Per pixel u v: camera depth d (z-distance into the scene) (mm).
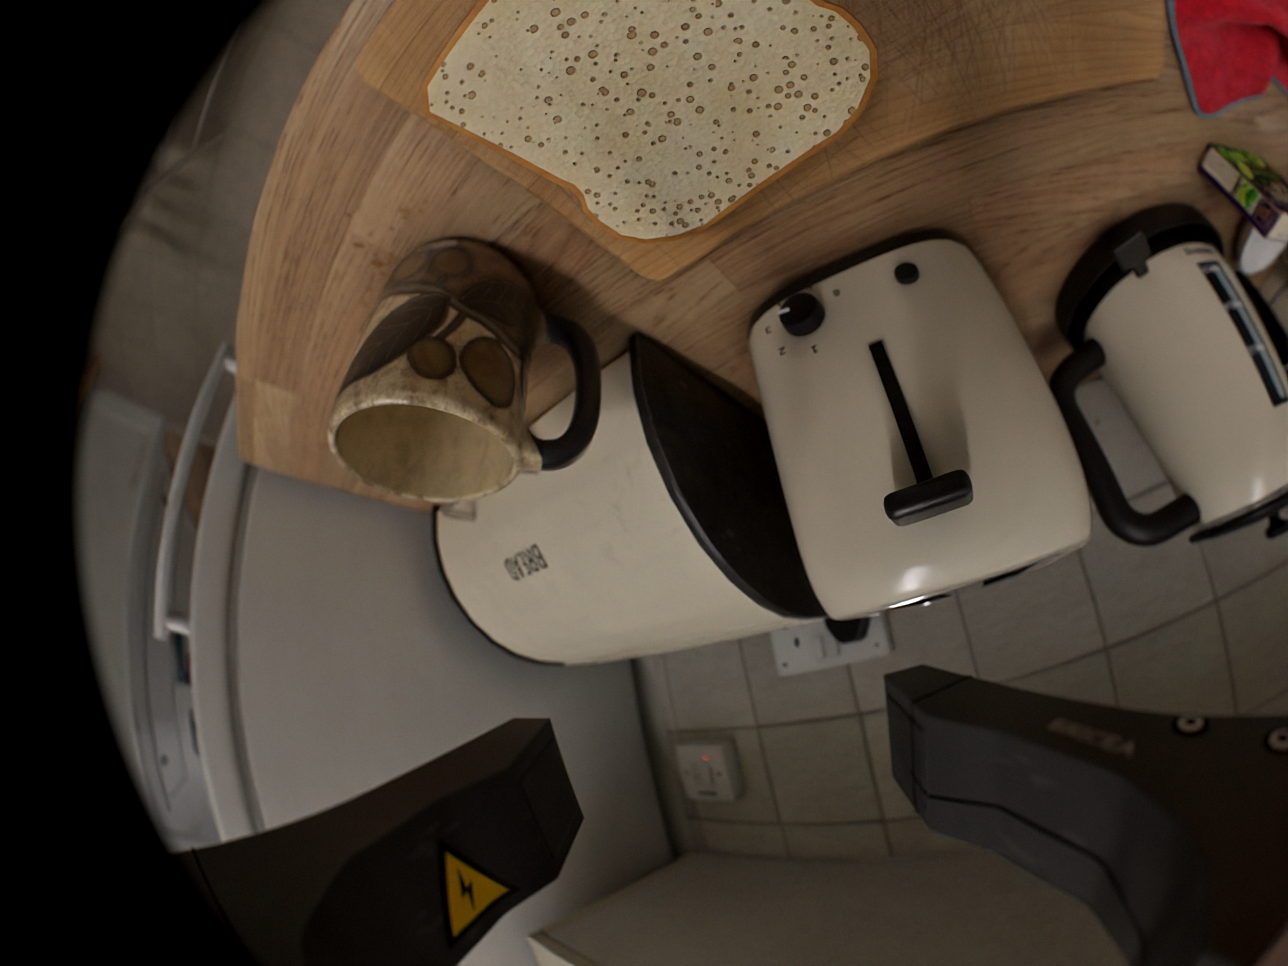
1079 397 447
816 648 487
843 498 193
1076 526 161
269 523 206
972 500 170
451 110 63
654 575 276
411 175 104
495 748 54
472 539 327
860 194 189
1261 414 162
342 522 293
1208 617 322
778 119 102
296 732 166
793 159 117
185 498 773
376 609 305
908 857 400
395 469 160
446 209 128
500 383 148
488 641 384
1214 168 138
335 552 277
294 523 236
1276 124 88
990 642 436
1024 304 294
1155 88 108
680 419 260
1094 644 382
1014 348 181
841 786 464
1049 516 160
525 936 250
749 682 555
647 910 333
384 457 154
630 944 259
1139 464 398
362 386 102
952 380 182
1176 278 193
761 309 243
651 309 235
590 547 276
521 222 154
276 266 89
